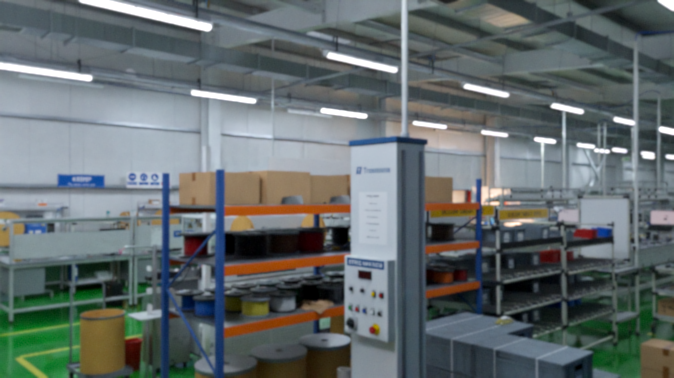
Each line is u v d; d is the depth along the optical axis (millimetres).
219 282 3359
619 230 7681
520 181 23253
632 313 7416
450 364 3786
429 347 3916
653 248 10394
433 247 4760
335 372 4242
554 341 7137
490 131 17796
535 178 24091
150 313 5342
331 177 4381
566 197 13223
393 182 2924
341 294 4163
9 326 8033
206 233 3896
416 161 3020
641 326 7987
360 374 3093
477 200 5245
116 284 9408
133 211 9631
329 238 15826
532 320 6067
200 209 4081
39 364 6212
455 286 4966
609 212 7777
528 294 6058
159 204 12130
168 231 3909
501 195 11340
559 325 5989
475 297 5427
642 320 8370
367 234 3059
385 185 2965
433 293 4754
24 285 8376
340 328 6729
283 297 3797
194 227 10187
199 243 3857
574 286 6651
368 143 3045
